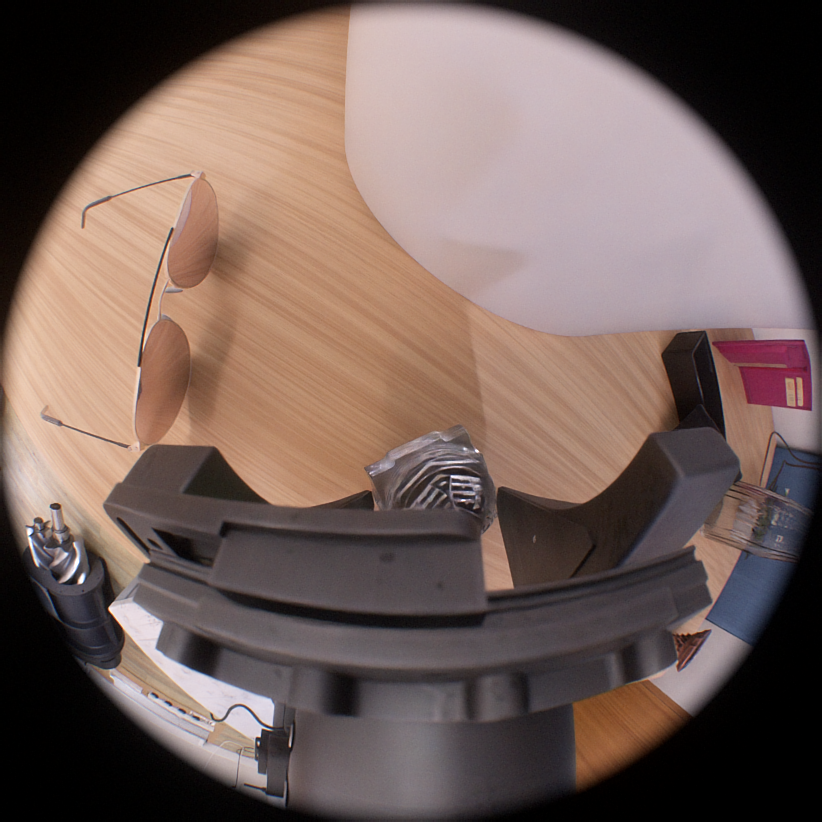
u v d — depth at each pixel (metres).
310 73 0.122
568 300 0.108
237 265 0.136
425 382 0.162
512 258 0.099
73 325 0.110
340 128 0.136
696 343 0.170
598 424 0.189
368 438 0.158
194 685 0.206
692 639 0.234
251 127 0.123
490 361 0.168
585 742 0.815
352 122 0.094
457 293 0.161
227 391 0.141
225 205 0.129
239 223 0.133
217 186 0.125
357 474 0.159
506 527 0.128
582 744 0.816
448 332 0.162
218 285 0.135
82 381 0.116
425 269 0.157
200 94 0.103
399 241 0.144
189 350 0.129
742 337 0.253
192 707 0.814
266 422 0.147
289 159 0.133
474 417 0.169
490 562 0.181
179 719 0.765
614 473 0.198
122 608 0.184
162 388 0.107
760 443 0.303
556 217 0.067
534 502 0.097
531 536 0.096
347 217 0.145
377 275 0.152
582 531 0.061
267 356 0.144
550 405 0.179
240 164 0.126
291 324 0.145
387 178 0.103
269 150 0.129
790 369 0.159
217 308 0.136
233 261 0.135
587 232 0.065
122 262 0.116
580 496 0.192
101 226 0.105
